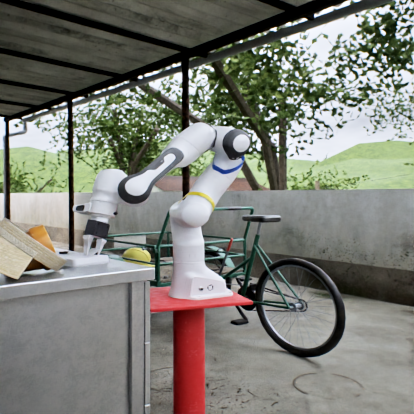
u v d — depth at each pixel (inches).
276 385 96.39
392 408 86.88
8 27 167.19
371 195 173.90
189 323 65.89
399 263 166.31
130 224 301.08
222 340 125.26
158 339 126.31
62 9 150.02
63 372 49.04
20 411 46.49
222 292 67.40
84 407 50.49
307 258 195.89
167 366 106.78
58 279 47.64
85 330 50.44
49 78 233.30
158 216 277.34
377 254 172.42
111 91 249.16
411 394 92.92
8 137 335.22
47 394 48.06
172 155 60.60
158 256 129.25
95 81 239.09
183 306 60.97
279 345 117.16
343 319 103.81
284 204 204.80
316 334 130.78
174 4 147.43
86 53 192.55
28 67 218.63
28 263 48.10
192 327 65.97
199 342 66.49
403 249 165.15
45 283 46.81
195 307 61.32
